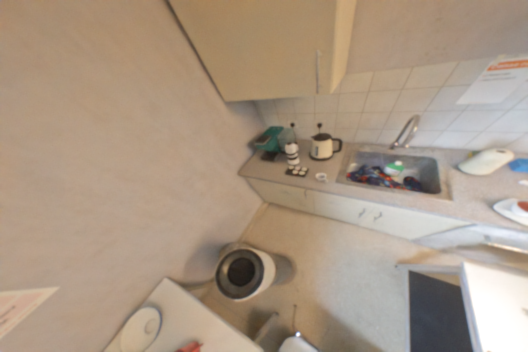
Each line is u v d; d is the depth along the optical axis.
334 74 0.622
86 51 0.467
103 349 0.760
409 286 0.996
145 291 0.867
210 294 1.388
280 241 1.589
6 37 0.364
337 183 0.952
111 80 0.527
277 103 1.133
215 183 1.098
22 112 0.407
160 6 0.581
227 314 1.262
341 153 1.135
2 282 0.456
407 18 0.583
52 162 0.471
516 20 0.507
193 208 0.992
